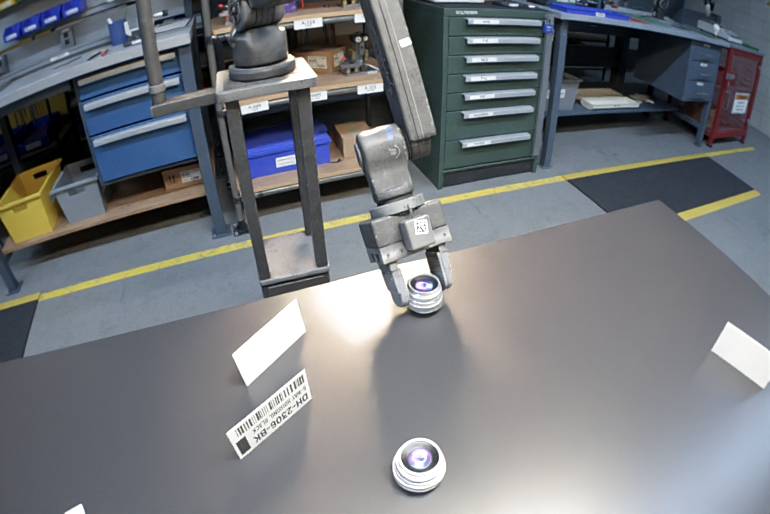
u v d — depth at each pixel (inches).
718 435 16.10
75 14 62.90
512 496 15.49
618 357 20.51
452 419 18.49
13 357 53.88
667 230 29.05
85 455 16.19
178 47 56.96
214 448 17.26
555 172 95.11
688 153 108.41
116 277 69.84
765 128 132.41
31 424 16.96
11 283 65.62
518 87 80.67
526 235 28.60
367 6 19.65
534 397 19.11
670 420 17.26
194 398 19.25
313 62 75.09
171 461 16.57
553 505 14.97
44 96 51.91
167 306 64.40
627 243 27.84
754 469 14.17
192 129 65.51
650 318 22.43
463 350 21.46
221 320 23.19
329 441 17.76
